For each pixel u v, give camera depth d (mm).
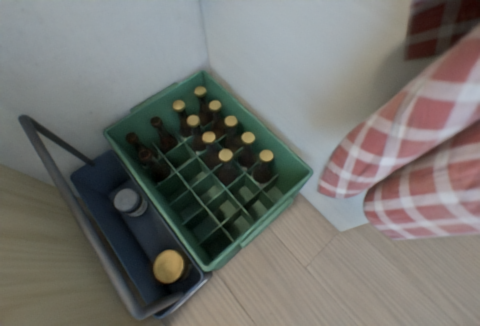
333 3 273
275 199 692
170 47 521
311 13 303
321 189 299
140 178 476
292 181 586
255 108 590
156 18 454
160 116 608
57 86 418
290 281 607
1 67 347
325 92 371
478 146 149
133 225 661
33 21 336
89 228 301
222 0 427
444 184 174
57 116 457
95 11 378
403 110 165
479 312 578
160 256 525
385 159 196
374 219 255
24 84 382
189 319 572
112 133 538
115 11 398
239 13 413
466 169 157
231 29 461
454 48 134
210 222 664
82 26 380
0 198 377
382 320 571
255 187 627
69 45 387
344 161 240
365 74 298
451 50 136
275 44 391
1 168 435
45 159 341
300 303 586
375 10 244
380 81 288
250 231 432
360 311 579
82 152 560
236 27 444
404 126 168
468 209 172
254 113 612
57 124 468
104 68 453
